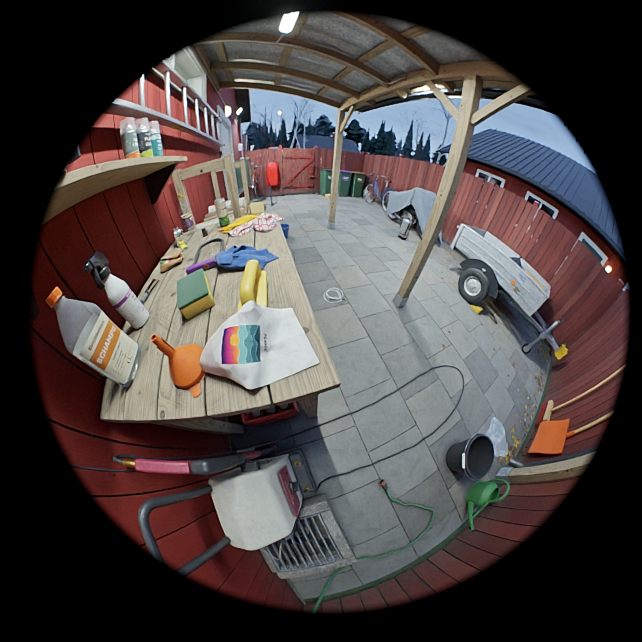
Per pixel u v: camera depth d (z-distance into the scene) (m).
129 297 0.225
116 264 0.246
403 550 0.279
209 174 1.069
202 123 0.626
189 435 0.424
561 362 0.841
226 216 0.653
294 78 0.673
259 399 0.228
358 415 0.950
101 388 0.138
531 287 0.977
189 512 0.171
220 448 0.588
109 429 0.112
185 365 0.209
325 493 0.602
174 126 0.282
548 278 1.175
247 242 0.557
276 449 0.693
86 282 0.131
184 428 0.368
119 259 0.257
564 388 0.529
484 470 0.455
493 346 1.343
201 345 0.275
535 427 0.595
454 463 0.603
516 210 1.378
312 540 0.375
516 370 1.121
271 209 3.650
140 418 0.148
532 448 0.395
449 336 1.411
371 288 1.776
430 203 2.399
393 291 1.776
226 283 0.398
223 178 1.584
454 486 0.549
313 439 0.835
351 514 0.514
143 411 0.159
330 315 1.486
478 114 0.266
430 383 1.099
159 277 0.409
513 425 0.741
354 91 0.820
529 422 0.701
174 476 0.231
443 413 0.934
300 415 0.929
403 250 2.517
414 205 2.551
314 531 0.395
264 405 0.224
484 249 1.461
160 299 0.343
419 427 0.882
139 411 0.155
